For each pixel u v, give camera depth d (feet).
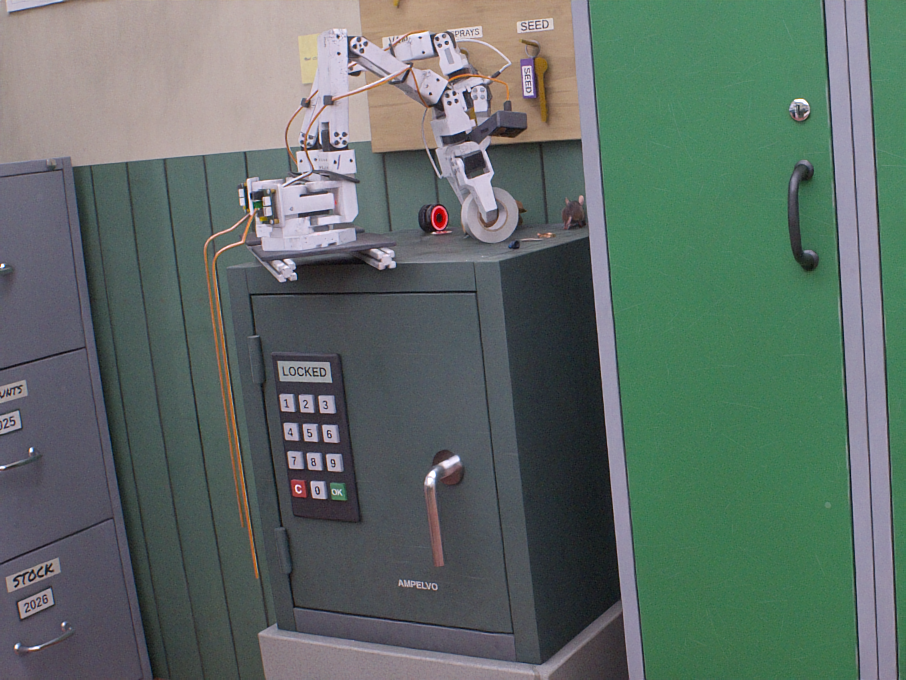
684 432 4.631
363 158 6.702
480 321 5.012
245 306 5.436
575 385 5.494
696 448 4.625
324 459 5.395
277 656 5.668
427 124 6.440
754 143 4.335
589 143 4.556
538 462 5.207
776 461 4.522
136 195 7.345
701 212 4.451
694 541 4.699
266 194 4.999
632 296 4.605
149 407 7.613
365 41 5.137
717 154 4.390
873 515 4.428
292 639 5.616
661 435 4.666
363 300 5.202
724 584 4.687
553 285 5.319
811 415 4.443
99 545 7.576
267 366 5.455
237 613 7.661
